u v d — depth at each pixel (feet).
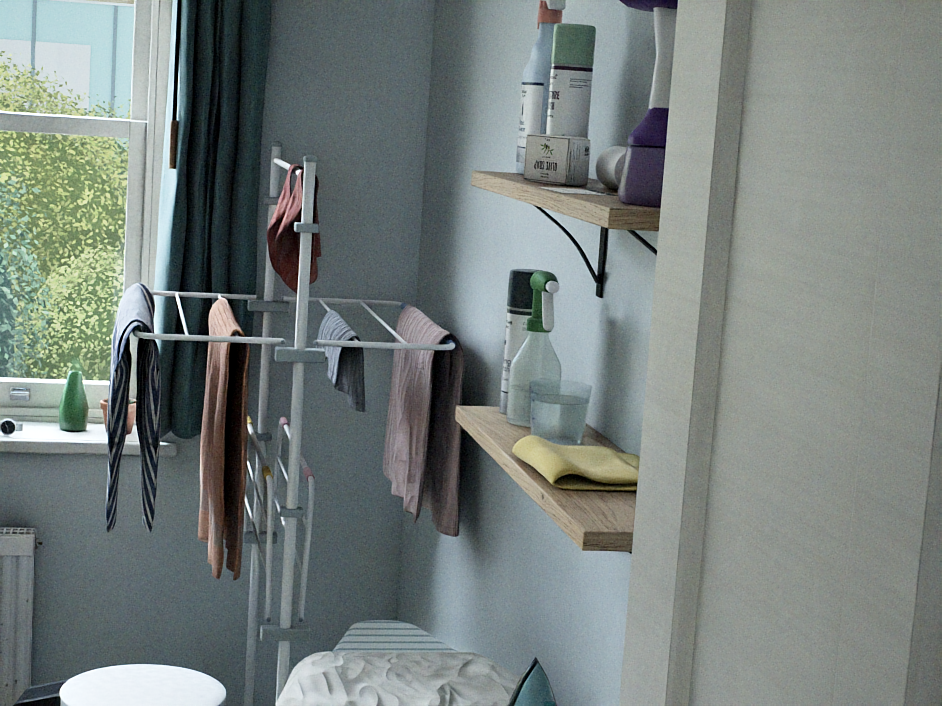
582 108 7.524
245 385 9.847
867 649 3.469
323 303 11.501
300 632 9.893
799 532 3.890
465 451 10.788
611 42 7.905
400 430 10.955
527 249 9.365
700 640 4.452
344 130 12.435
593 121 8.156
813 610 3.808
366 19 12.341
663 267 4.691
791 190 3.989
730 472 4.292
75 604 12.595
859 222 3.648
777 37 4.093
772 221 4.089
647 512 4.755
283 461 12.732
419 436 10.479
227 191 12.007
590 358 8.058
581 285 8.259
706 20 4.436
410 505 10.557
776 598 4.001
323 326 10.898
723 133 4.334
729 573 4.278
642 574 4.779
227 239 12.072
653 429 4.728
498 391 9.935
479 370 10.467
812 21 3.906
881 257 3.462
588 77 7.520
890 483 3.396
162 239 11.998
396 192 12.581
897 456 3.372
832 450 3.740
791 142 3.997
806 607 3.843
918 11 3.345
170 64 11.965
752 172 4.215
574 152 7.116
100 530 12.546
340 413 12.759
